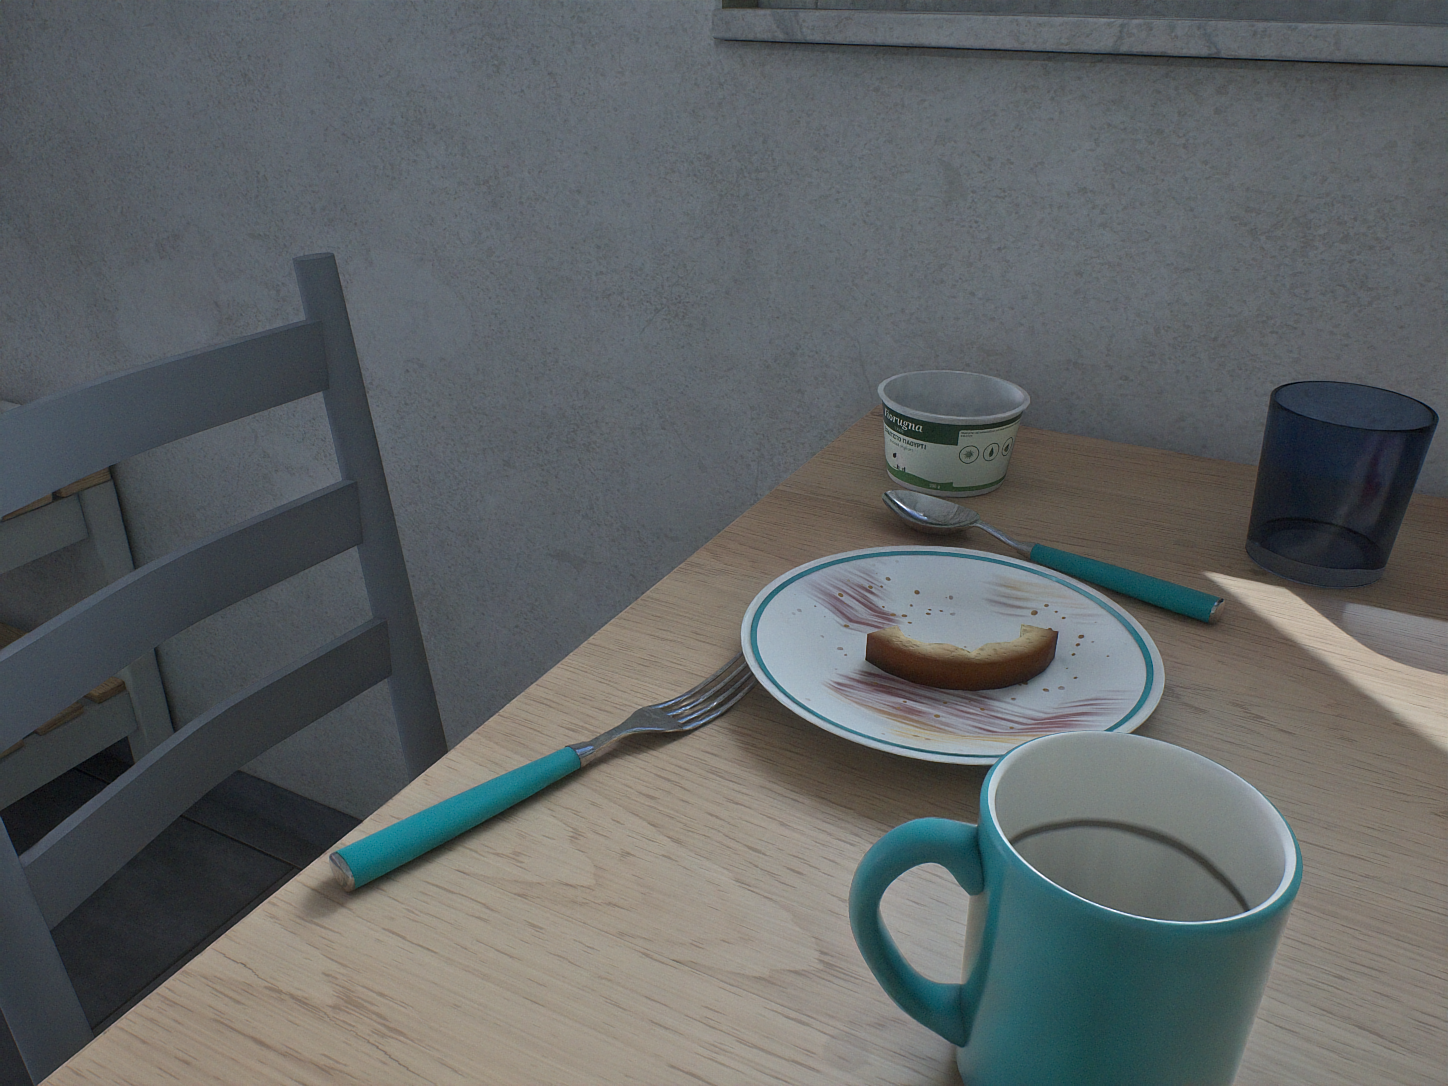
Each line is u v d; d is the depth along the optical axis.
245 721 0.779
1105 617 0.553
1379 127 0.691
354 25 1.008
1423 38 0.647
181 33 1.105
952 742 0.468
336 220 1.105
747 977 0.376
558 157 0.964
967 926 0.325
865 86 0.823
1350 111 0.695
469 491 1.162
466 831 0.439
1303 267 0.739
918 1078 0.342
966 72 0.788
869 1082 0.341
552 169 0.971
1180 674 0.543
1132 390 0.819
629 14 0.885
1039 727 0.485
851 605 0.579
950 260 0.843
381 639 0.871
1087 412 0.840
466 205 1.027
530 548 1.154
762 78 0.856
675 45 0.878
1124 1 0.776
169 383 0.698
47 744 1.433
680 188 0.922
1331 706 0.520
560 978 0.375
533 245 1.010
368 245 1.099
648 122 0.913
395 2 0.979
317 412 1.222
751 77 0.860
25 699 0.626
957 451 0.705
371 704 1.375
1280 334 0.760
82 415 0.650
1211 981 0.275
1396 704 0.522
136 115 1.176
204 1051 0.348
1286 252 0.740
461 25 0.958
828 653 0.544
